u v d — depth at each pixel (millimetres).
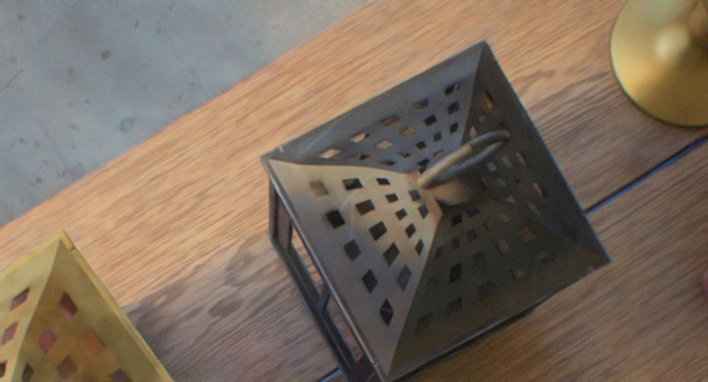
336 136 545
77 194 709
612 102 717
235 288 704
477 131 516
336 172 527
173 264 706
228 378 699
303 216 543
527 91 717
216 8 1674
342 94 716
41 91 1661
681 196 711
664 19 705
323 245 541
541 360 701
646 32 708
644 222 710
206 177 711
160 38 1669
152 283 704
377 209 517
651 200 711
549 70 718
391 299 528
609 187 711
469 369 700
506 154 527
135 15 1673
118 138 1655
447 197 488
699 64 696
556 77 718
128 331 508
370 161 517
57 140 1654
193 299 704
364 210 692
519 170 530
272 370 700
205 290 704
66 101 1660
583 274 542
